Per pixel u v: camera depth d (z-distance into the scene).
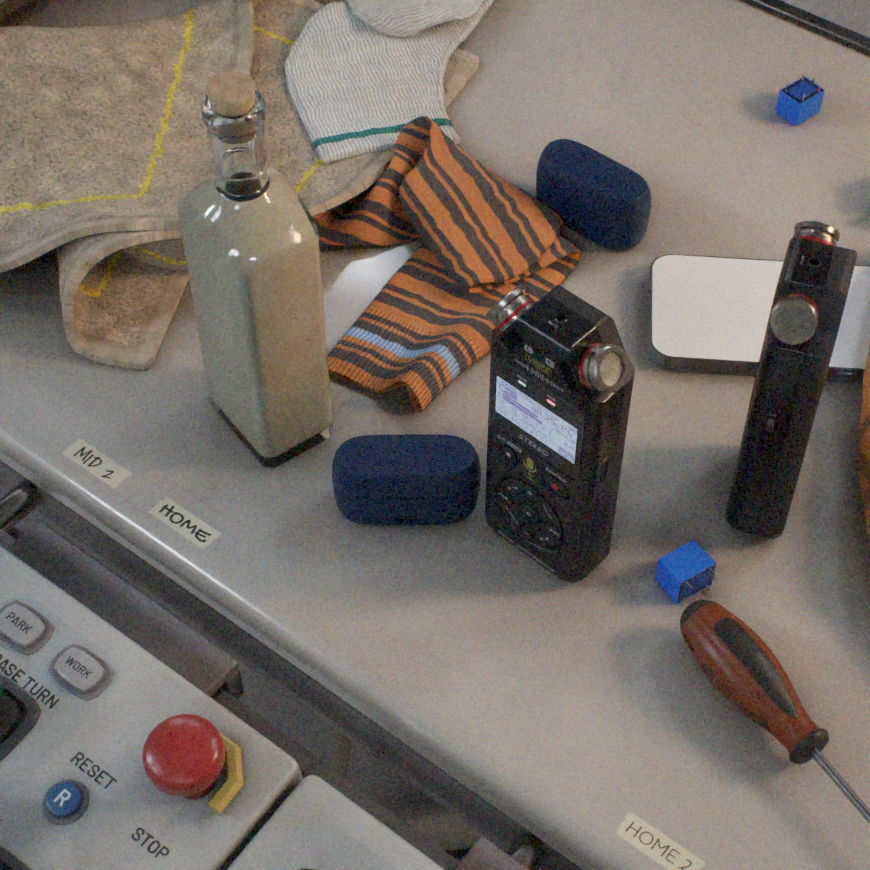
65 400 0.755
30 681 0.652
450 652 0.669
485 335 0.771
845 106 0.893
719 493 0.723
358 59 0.905
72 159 0.809
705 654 0.646
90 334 0.773
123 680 0.650
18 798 0.625
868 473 0.709
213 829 0.612
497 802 0.640
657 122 0.884
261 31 0.923
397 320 0.785
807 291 0.608
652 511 0.716
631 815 0.623
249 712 0.674
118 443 0.739
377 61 0.904
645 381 0.765
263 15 0.932
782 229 0.831
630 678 0.662
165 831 0.613
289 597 0.686
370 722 0.682
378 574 0.694
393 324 0.784
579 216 0.815
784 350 0.614
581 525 0.653
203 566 0.698
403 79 0.894
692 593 0.687
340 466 0.687
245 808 0.616
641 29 0.936
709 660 0.645
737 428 0.747
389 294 0.797
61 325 0.786
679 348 0.765
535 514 0.669
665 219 0.835
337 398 0.757
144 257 0.791
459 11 0.917
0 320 0.788
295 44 0.913
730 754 0.641
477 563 0.698
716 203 0.843
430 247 0.806
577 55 0.921
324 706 0.703
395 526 0.710
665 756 0.640
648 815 0.624
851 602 0.686
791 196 0.847
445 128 0.869
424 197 0.816
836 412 0.753
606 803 0.627
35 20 0.938
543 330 0.592
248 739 0.632
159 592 0.744
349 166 0.844
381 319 0.786
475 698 0.656
